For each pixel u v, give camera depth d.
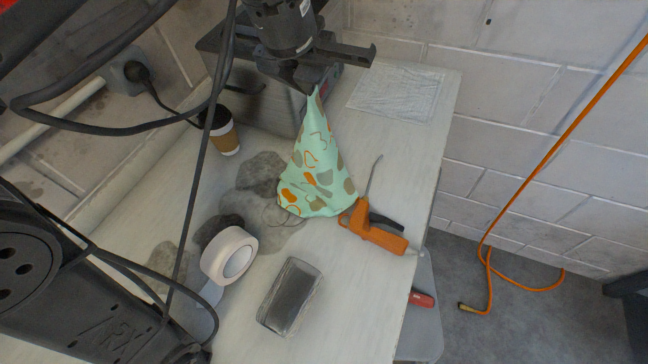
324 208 0.544
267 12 0.237
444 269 1.359
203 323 0.450
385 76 0.774
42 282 0.148
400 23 0.755
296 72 0.304
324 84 0.664
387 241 0.483
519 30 0.665
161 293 0.479
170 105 0.654
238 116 0.656
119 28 0.508
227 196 0.583
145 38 0.556
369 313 0.445
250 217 0.553
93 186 0.551
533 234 1.216
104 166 0.554
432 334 0.643
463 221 1.338
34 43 0.121
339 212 0.532
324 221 0.539
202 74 0.715
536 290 1.274
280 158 0.630
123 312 0.226
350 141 0.650
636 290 1.144
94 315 0.205
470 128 0.925
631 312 1.216
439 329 0.647
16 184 0.437
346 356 0.415
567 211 1.041
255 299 0.466
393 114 0.690
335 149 0.467
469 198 1.203
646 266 1.104
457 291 1.300
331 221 0.539
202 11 0.662
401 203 0.552
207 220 0.554
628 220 0.967
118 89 0.503
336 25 0.648
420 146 0.631
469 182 1.120
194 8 0.639
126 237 0.543
